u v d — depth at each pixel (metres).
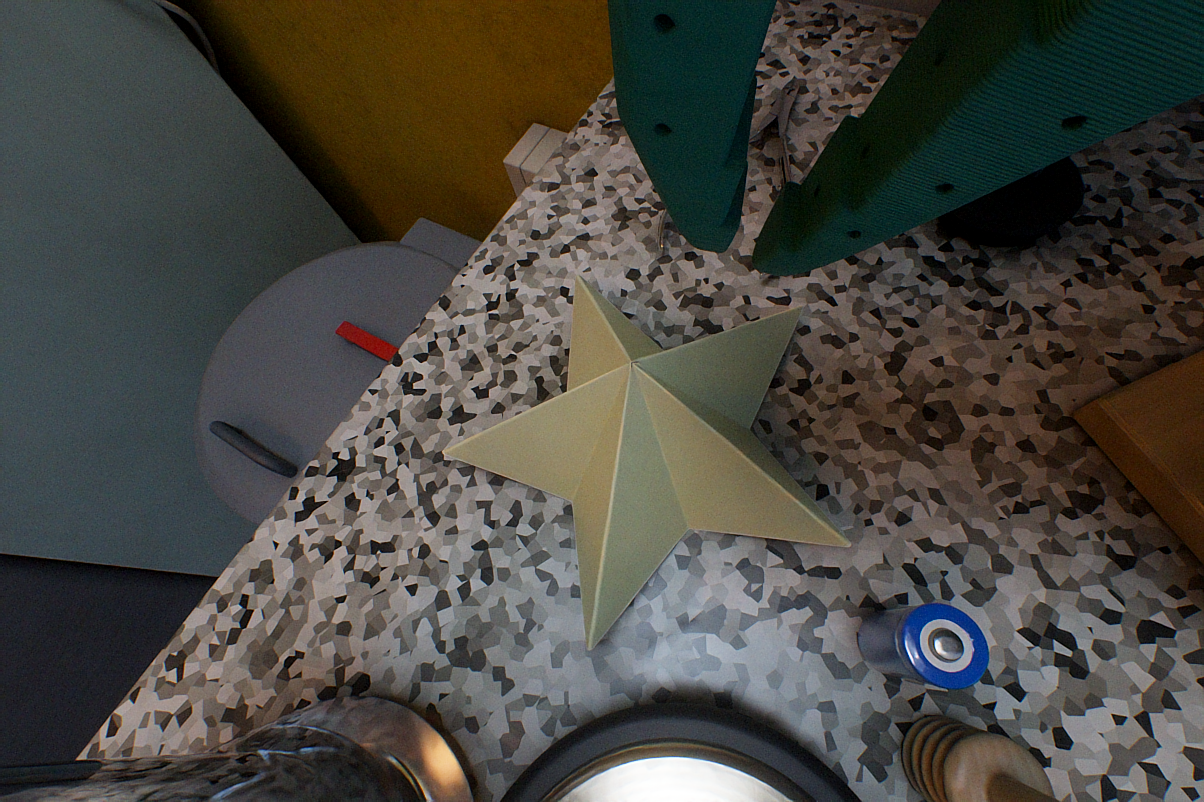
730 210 0.063
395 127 0.541
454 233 0.569
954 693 0.131
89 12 0.442
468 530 0.163
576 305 0.176
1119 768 0.121
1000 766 0.103
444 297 0.199
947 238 0.182
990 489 0.148
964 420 0.157
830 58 0.223
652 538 0.142
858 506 0.151
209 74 0.530
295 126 0.662
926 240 0.183
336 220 0.721
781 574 0.147
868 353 0.169
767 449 0.161
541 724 0.140
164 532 0.700
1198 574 0.134
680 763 0.101
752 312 0.180
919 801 0.124
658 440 0.132
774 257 0.067
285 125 0.675
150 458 0.643
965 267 0.177
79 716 0.799
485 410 0.178
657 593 0.149
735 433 0.141
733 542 0.152
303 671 0.153
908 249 0.182
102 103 0.472
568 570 0.154
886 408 0.161
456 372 0.186
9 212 0.451
